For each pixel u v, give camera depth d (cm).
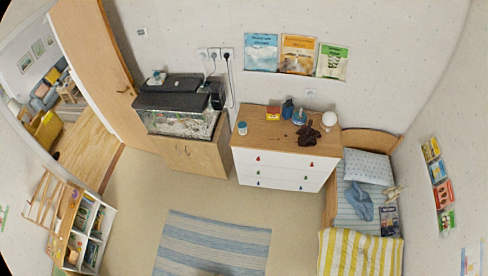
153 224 173.6
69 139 249.1
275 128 144.7
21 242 56.9
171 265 148.3
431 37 77.3
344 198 151.9
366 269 105.8
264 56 120.2
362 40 99.4
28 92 253.6
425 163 106.9
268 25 106.2
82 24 88.2
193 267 148.6
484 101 51.0
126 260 146.1
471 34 50.3
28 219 68.2
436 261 69.9
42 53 270.1
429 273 71.1
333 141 135.7
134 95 143.4
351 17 89.7
